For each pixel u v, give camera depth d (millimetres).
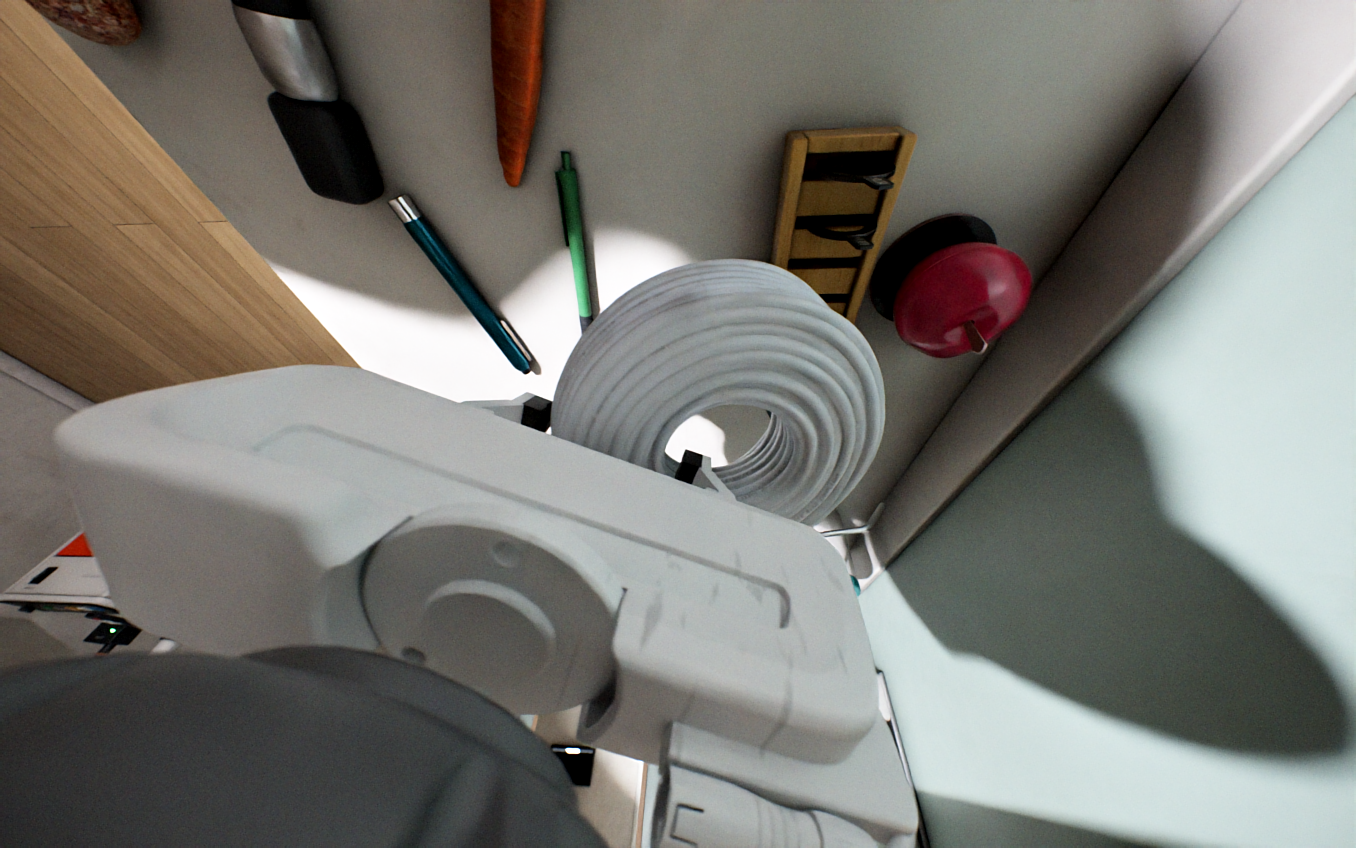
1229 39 155
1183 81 171
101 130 916
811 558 121
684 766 72
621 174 208
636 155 201
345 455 96
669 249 238
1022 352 257
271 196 224
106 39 159
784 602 103
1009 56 167
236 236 1102
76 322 1368
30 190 1028
